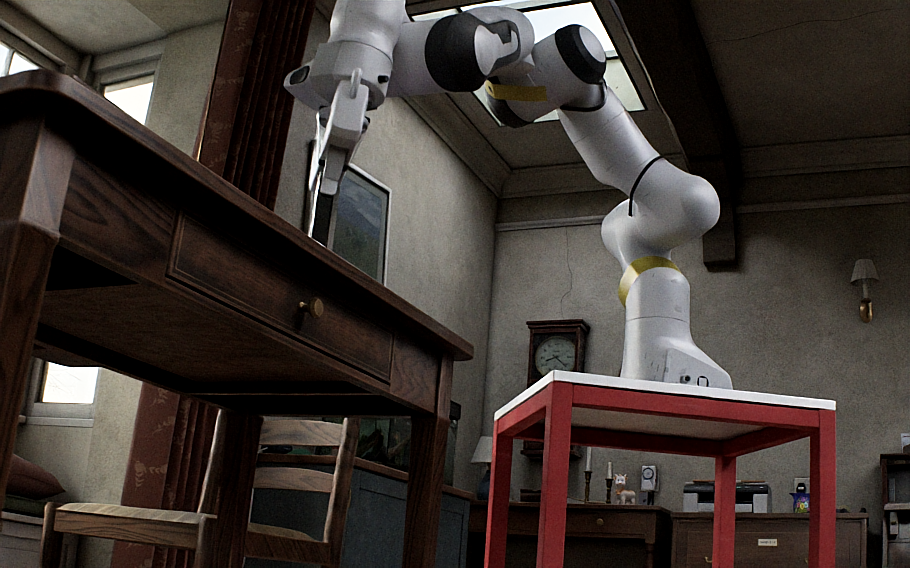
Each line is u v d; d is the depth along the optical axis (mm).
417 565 1295
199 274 891
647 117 4806
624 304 1656
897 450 4353
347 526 3052
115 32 3606
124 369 1257
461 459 4997
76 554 3027
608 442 1724
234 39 3129
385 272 4283
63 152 731
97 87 3756
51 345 1138
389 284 4360
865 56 4031
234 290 941
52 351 1192
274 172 3281
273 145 3254
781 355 4726
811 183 4917
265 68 3251
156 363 1256
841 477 4428
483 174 5406
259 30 3197
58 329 1116
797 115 4617
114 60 3724
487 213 5492
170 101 3474
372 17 1145
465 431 5062
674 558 4165
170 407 2776
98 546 3004
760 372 4745
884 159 4759
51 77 693
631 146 1614
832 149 4841
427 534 1304
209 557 1488
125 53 3708
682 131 4499
